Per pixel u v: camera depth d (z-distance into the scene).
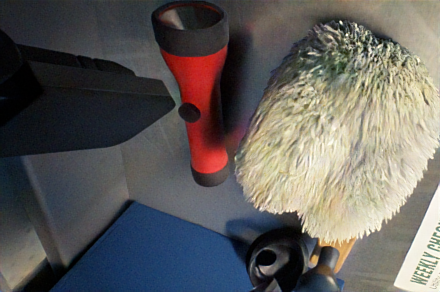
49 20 0.241
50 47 0.248
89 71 0.074
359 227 0.237
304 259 0.365
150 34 0.275
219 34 0.228
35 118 0.067
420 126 0.211
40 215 0.297
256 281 0.349
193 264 0.365
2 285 0.308
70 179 0.307
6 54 0.059
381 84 0.200
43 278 0.351
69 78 0.069
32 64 0.063
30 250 0.324
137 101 0.084
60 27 0.250
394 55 0.214
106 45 0.290
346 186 0.219
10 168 0.268
